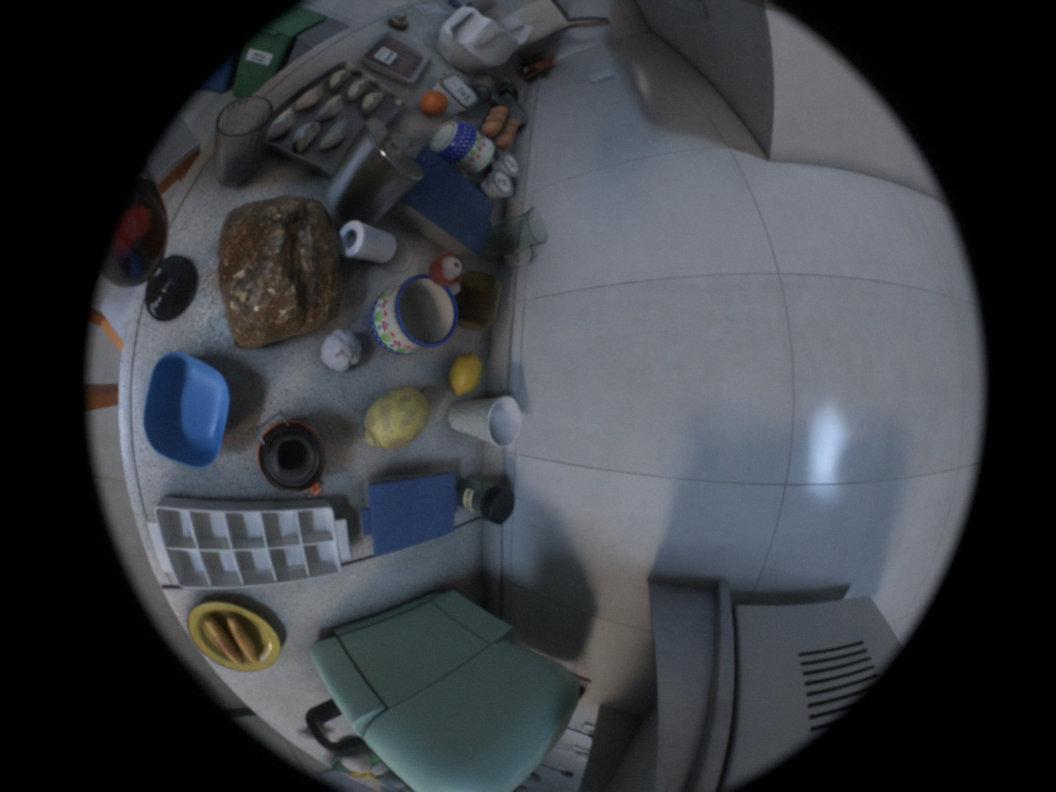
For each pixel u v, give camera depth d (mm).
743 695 62
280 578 145
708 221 298
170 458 60
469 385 400
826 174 149
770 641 111
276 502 176
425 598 328
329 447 250
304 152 154
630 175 372
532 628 407
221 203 89
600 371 390
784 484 224
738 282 277
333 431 256
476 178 437
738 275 277
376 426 259
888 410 126
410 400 288
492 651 235
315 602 184
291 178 157
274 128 92
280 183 147
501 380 475
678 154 316
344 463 265
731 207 274
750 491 251
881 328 135
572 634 358
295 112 108
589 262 413
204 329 112
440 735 81
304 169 167
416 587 332
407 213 322
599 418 385
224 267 101
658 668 137
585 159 429
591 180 419
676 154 318
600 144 410
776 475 233
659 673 130
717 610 194
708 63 173
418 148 307
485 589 466
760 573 214
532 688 172
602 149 407
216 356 128
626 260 376
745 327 273
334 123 168
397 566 310
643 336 356
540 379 450
